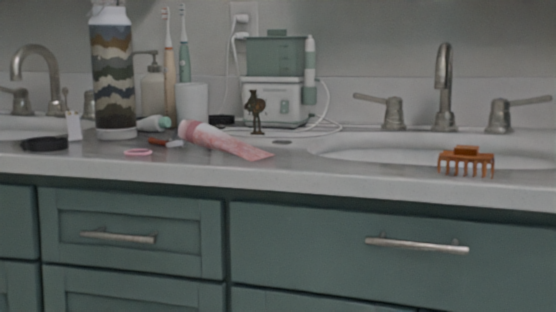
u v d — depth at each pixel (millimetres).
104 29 1171
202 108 1286
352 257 924
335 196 939
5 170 1075
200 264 1010
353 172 901
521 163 1183
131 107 1217
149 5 1560
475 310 879
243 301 995
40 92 1680
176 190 1026
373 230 907
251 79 1323
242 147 1025
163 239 1034
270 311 983
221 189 999
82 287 1092
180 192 1024
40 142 1144
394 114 1300
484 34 1321
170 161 995
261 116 1329
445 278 885
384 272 912
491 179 853
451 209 886
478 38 1326
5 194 1112
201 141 1054
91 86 1627
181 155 1044
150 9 1561
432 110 1358
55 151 1094
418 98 1364
